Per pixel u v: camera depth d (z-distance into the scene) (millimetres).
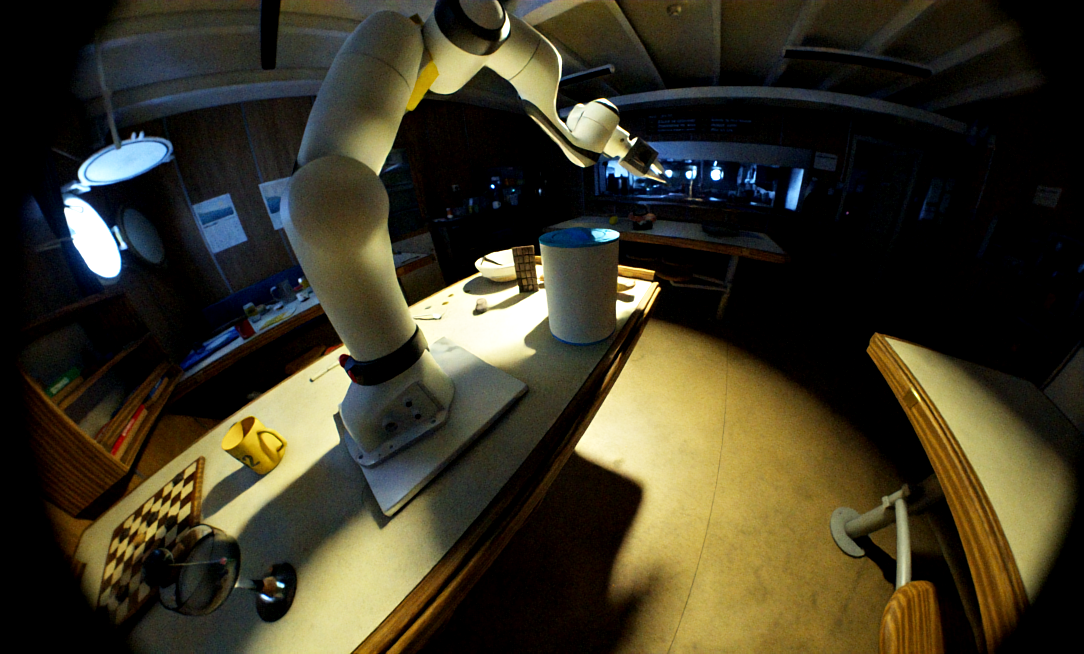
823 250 2004
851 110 1046
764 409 1027
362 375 265
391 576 157
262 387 1151
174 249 614
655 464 904
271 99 859
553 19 1044
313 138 164
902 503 256
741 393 1151
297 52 624
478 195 2950
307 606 100
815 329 1528
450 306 744
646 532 669
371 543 184
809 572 381
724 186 9001
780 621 297
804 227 2108
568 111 2548
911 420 223
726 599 413
